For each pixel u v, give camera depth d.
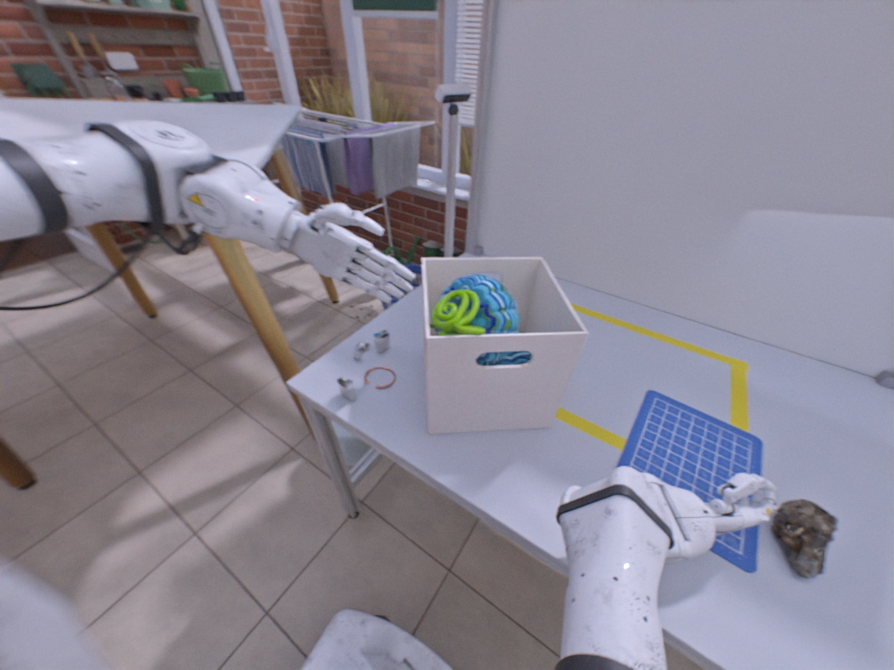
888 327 0.786
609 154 0.888
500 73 0.922
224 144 1.005
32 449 1.414
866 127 0.651
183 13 2.402
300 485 1.335
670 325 0.979
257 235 0.450
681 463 0.651
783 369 0.858
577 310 1.018
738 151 0.758
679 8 0.694
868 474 0.652
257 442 1.468
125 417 1.541
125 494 1.290
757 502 0.526
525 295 0.778
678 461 0.654
